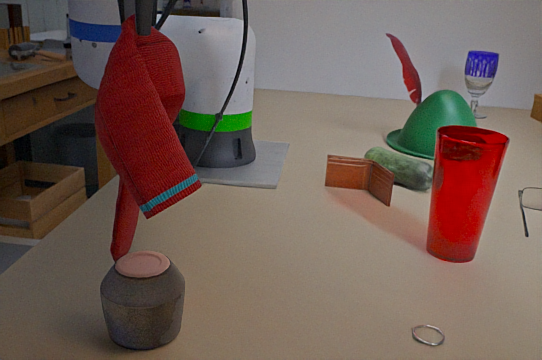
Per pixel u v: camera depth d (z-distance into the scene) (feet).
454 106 3.680
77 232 2.355
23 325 1.721
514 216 2.834
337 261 2.250
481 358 1.705
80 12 2.786
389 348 1.724
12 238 6.536
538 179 3.445
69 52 6.228
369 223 2.636
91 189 8.719
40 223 6.687
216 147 3.161
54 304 1.839
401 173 3.104
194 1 19.713
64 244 2.245
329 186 3.085
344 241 2.432
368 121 4.671
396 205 2.879
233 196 2.858
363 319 1.867
